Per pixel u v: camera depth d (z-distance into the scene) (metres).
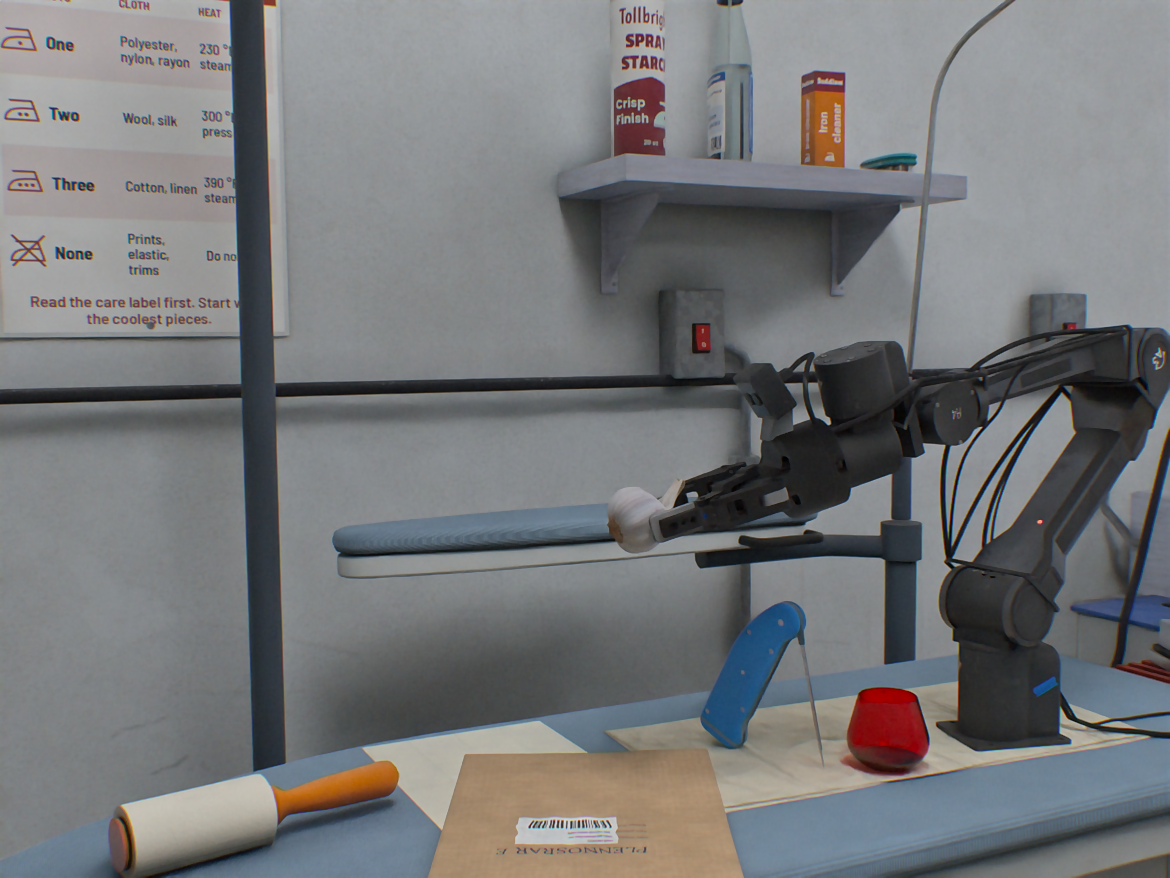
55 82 1.299
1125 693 1.302
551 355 1.572
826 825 0.954
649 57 1.456
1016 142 1.884
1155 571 1.930
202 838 0.876
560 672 1.607
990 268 1.878
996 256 1.882
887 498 1.822
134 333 1.350
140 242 1.346
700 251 1.656
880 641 1.834
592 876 0.857
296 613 1.452
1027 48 1.881
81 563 1.346
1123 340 1.164
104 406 1.345
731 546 1.436
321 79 1.424
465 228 1.511
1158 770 1.068
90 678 1.358
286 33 1.403
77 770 1.358
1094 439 1.203
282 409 1.429
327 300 1.443
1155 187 2.020
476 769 1.074
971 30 1.448
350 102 1.440
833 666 1.799
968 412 1.068
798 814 0.977
